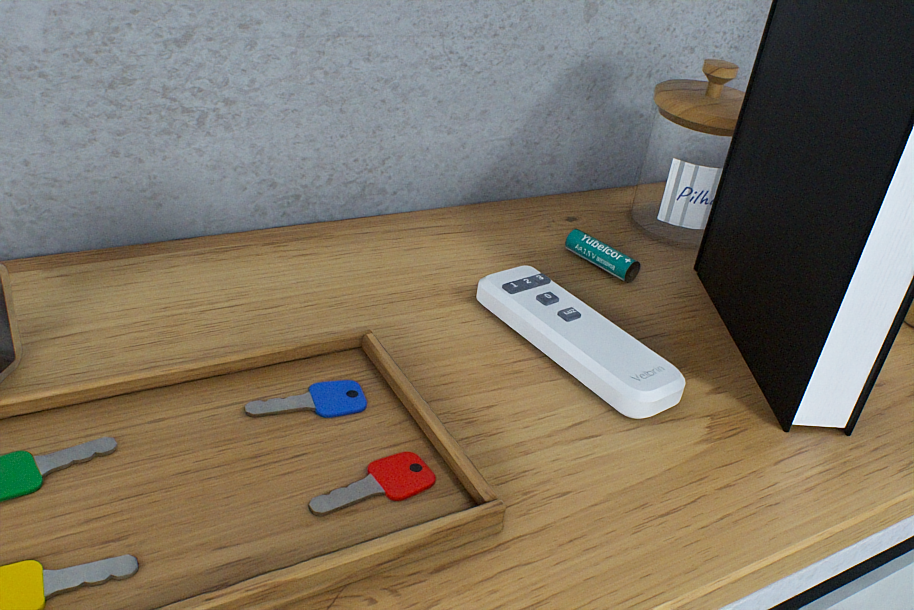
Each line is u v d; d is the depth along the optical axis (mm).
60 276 430
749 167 467
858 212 356
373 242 508
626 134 620
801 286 399
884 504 371
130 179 451
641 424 395
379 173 529
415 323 440
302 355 389
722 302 490
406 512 320
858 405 401
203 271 453
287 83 468
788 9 434
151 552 287
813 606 399
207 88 447
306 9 452
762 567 332
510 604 296
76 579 271
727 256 488
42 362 371
